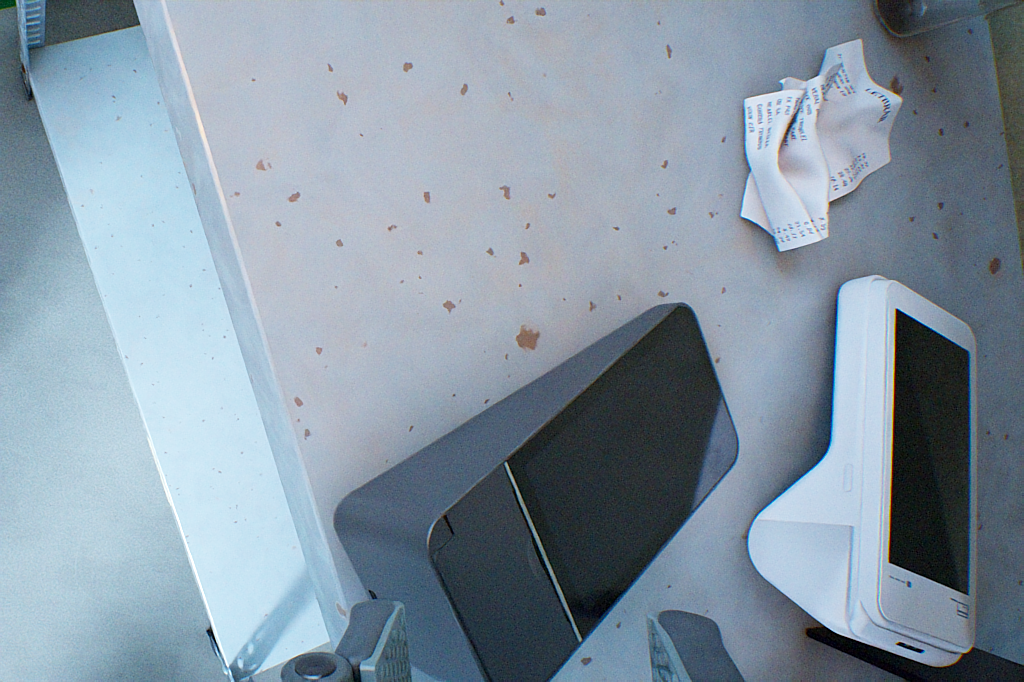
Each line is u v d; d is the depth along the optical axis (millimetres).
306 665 152
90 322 1021
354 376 287
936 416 325
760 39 329
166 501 1069
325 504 288
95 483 1040
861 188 352
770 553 333
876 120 342
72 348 1017
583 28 303
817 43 338
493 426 273
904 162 359
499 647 243
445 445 277
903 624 292
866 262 357
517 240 302
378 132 282
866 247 356
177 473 950
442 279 294
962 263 376
